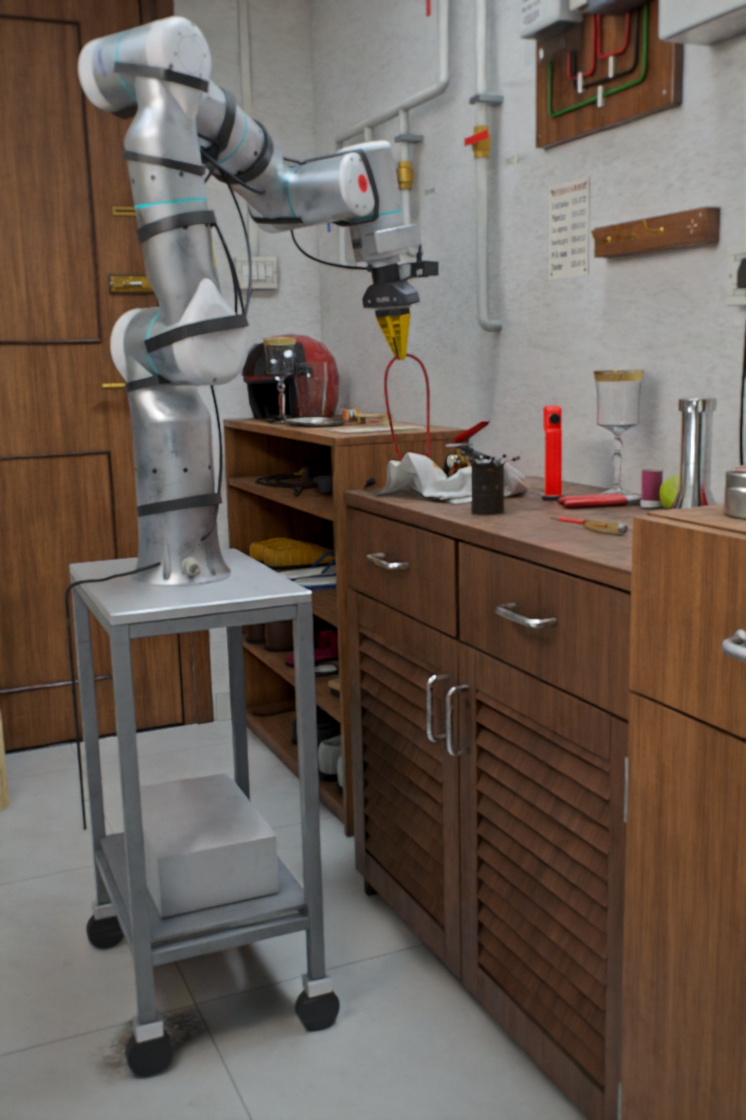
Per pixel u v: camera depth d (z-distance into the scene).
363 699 2.062
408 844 1.935
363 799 2.103
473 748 1.656
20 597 2.982
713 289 1.679
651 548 1.123
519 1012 1.605
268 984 1.892
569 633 1.381
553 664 1.423
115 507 3.046
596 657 1.331
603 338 1.948
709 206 1.636
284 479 2.993
